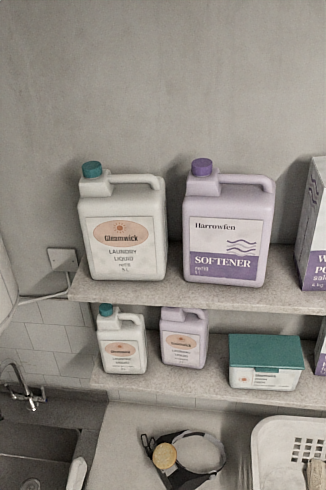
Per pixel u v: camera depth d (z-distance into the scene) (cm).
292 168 106.5
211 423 174.6
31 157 117.6
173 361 138.1
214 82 96.8
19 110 109.4
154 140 108.2
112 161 114.0
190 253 106.4
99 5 91.1
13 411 188.5
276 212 115.1
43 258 141.1
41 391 179.4
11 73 103.7
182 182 114.3
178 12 89.3
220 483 157.7
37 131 112.3
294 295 106.7
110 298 113.4
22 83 104.8
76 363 174.5
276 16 86.7
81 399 188.5
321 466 151.1
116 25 92.9
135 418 179.8
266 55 91.5
